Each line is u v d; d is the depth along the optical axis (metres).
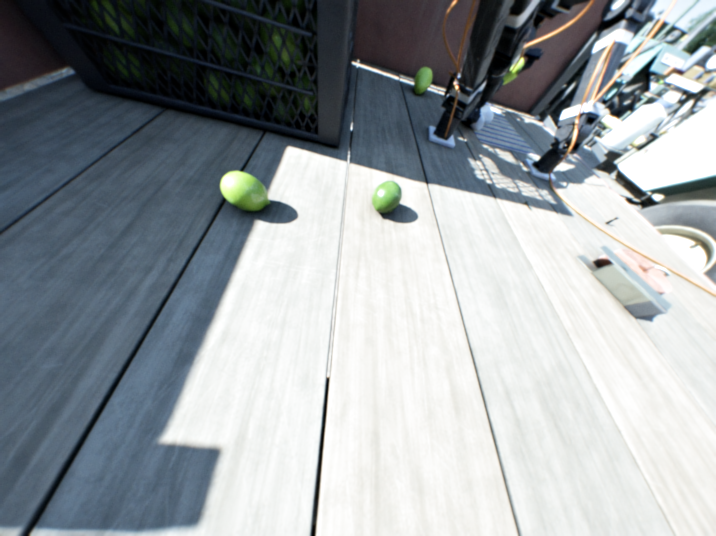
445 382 0.231
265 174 0.351
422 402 0.215
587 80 0.495
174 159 0.323
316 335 0.228
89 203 0.252
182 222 0.266
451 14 0.748
